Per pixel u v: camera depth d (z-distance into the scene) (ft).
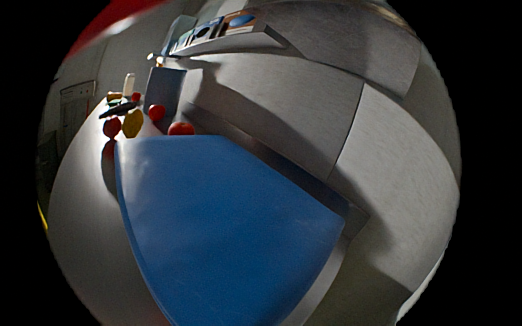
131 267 0.313
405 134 0.509
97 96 2.680
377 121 0.647
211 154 0.782
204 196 0.497
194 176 0.576
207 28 1.543
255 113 1.291
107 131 0.793
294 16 0.370
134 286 0.259
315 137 0.965
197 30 1.464
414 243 0.406
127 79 2.167
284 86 1.066
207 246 0.333
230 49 1.418
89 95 2.198
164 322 0.200
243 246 0.365
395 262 0.503
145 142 0.654
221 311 0.196
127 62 2.917
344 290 0.785
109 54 2.132
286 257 0.371
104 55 1.979
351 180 0.817
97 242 0.291
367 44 0.291
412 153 0.483
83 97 2.010
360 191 0.776
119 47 2.275
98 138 0.822
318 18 0.313
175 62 2.638
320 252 0.413
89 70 1.793
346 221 0.803
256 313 0.206
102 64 2.147
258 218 0.476
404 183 0.540
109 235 0.356
